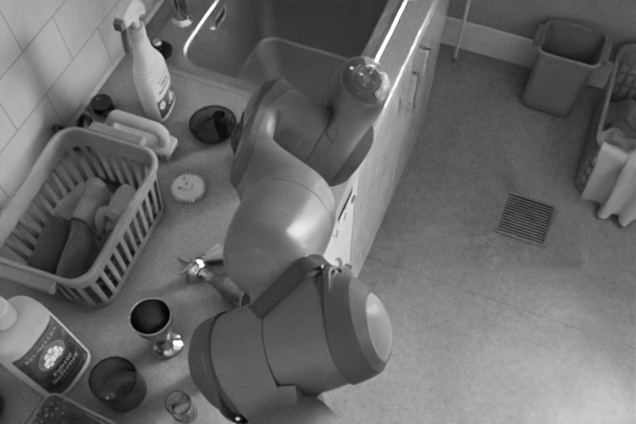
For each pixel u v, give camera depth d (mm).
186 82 1338
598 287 2165
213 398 619
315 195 659
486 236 2247
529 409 1980
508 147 2417
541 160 2392
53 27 1147
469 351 2060
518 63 2593
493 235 2249
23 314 866
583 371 2035
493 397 1995
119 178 1232
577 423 1962
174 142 1224
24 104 1145
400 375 2023
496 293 2151
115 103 1312
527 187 2338
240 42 1616
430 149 2409
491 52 2596
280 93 834
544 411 1977
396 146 1808
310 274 600
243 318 604
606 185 2218
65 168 1140
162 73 1218
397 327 2094
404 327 2094
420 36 1424
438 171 2365
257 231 591
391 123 1581
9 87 1097
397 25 1416
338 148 850
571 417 1970
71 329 1096
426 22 1436
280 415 571
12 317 844
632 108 2400
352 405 1979
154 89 1210
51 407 950
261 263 595
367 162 1449
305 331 569
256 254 592
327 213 668
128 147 1094
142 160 1113
